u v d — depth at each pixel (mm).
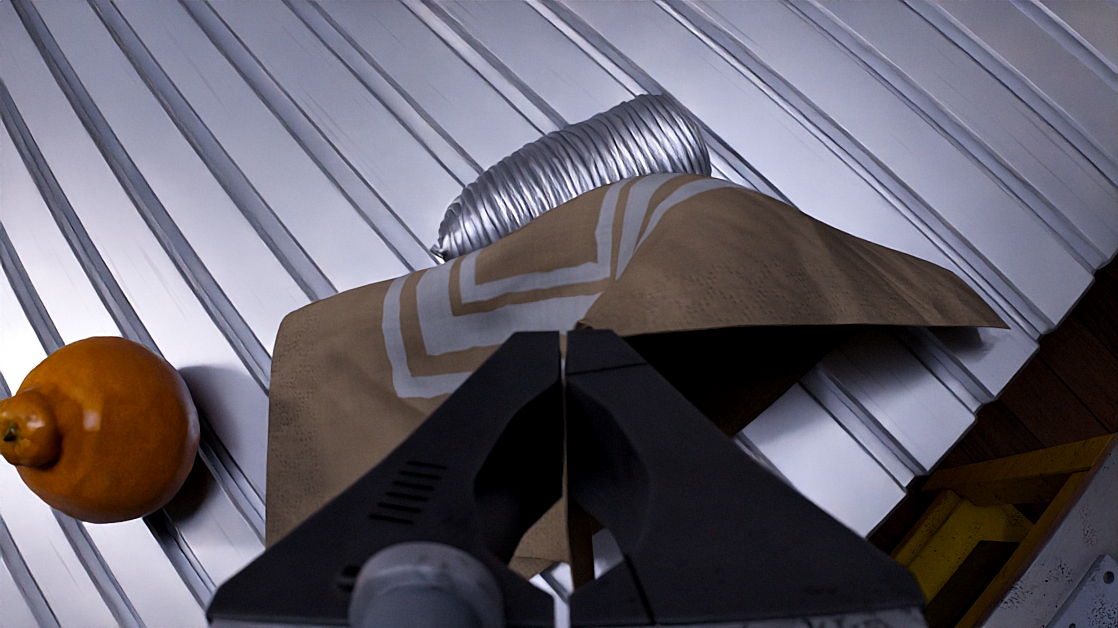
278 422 297
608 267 248
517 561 272
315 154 341
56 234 338
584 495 145
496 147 316
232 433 301
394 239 325
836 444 269
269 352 307
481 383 140
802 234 220
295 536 102
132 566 292
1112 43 292
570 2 330
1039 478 607
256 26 351
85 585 292
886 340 275
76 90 375
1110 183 278
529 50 326
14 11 384
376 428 286
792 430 272
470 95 324
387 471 116
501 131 318
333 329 287
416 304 264
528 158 269
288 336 300
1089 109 286
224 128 338
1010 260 276
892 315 211
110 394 248
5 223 345
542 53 325
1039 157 284
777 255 202
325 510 107
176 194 333
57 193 359
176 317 317
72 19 374
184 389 281
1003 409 960
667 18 321
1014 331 269
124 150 345
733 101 308
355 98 332
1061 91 290
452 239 274
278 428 297
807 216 239
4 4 388
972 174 286
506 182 268
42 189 349
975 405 276
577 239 251
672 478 112
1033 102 298
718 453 117
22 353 325
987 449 950
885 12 309
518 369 144
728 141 303
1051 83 291
